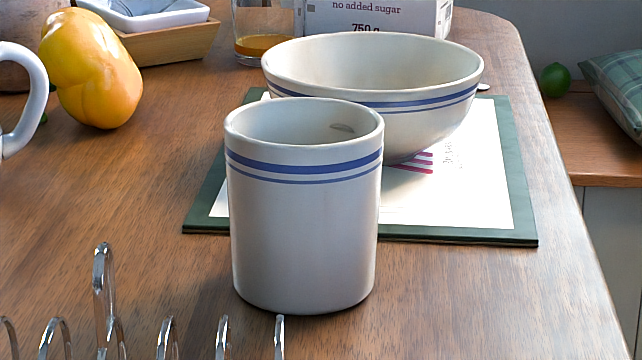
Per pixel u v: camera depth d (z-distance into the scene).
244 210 0.602
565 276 0.662
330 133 0.652
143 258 0.680
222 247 0.695
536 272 0.667
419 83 0.875
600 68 1.895
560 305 0.629
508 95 0.981
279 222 0.592
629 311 1.777
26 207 0.749
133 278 0.656
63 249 0.690
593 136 1.822
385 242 0.703
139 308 0.622
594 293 0.643
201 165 0.822
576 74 2.110
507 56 1.095
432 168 0.805
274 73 0.779
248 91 0.969
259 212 0.595
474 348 0.586
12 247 0.692
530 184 0.793
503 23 1.214
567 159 1.725
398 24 1.118
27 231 0.714
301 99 0.648
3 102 0.952
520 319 0.614
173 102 0.956
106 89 0.856
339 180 0.585
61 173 0.805
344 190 0.589
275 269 0.603
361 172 0.592
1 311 0.618
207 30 1.057
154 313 0.617
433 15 1.104
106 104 0.860
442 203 0.747
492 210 0.737
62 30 0.853
